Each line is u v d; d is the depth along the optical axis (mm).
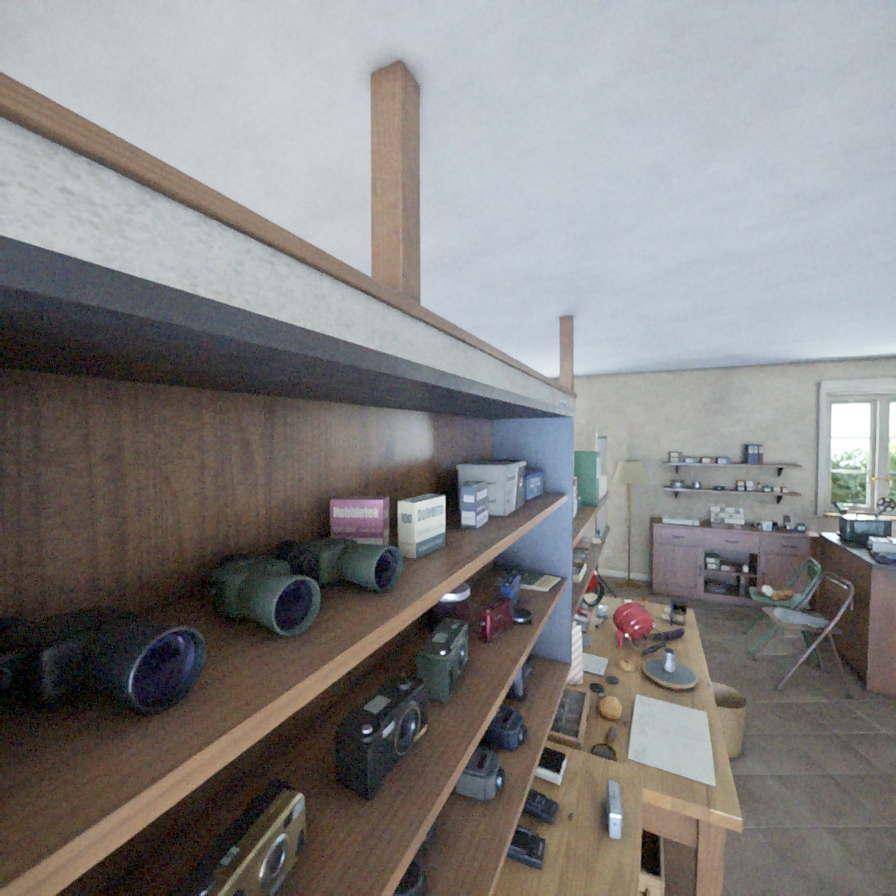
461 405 709
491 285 2117
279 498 541
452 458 1014
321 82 886
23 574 316
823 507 4371
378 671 725
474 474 868
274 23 753
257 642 333
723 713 2247
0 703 252
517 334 3146
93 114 960
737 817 1084
